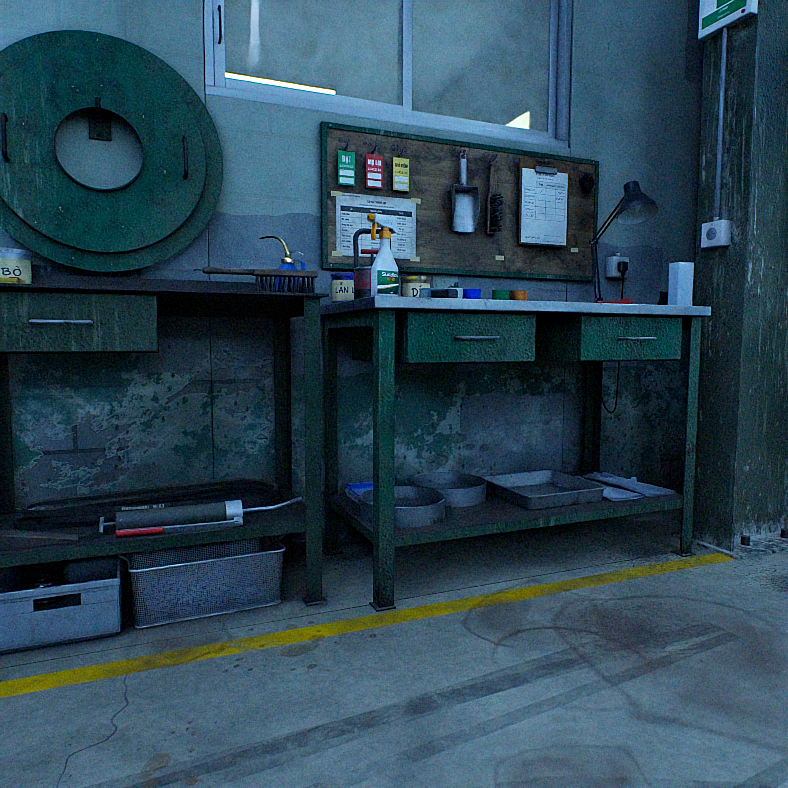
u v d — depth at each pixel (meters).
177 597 1.760
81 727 1.172
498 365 2.405
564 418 2.548
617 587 1.846
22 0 1.717
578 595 1.787
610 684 1.323
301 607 1.703
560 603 1.732
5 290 1.402
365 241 2.140
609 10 2.475
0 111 1.669
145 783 1.024
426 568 1.997
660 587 1.846
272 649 1.471
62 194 1.725
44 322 1.386
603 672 1.371
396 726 1.178
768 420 2.284
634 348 1.967
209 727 1.173
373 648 1.476
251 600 1.687
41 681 1.330
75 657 1.431
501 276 2.358
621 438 2.673
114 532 1.590
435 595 1.785
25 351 1.412
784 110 2.190
